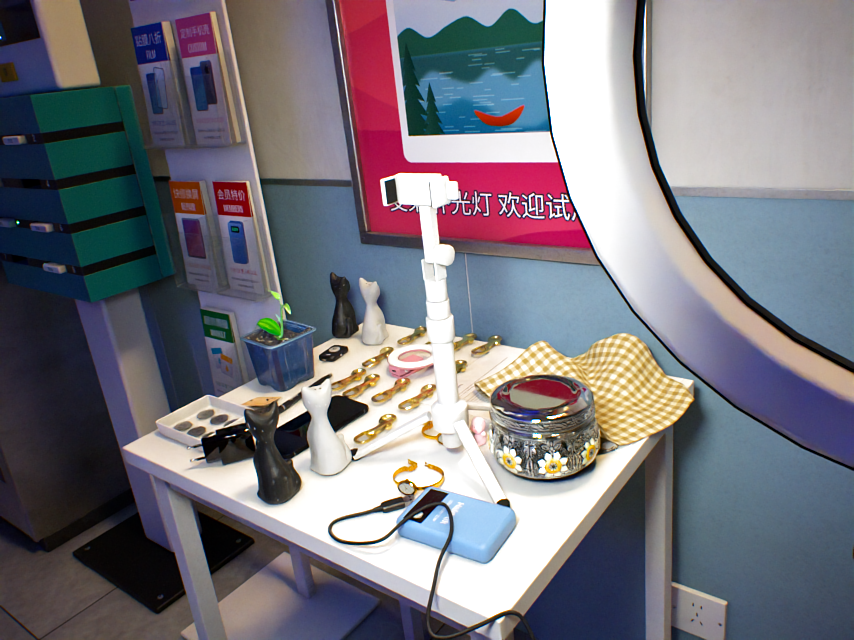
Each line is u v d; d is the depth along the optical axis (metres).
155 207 1.555
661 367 1.024
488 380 0.963
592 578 1.248
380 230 1.268
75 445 1.987
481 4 0.996
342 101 1.202
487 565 0.651
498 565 0.649
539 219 1.058
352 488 0.793
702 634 1.134
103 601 1.755
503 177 1.071
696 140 0.887
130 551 1.906
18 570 1.910
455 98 1.076
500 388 0.790
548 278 1.090
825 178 0.815
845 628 0.989
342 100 1.202
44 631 1.681
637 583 1.190
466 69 1.047
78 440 1.992
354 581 1.721
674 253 0.219
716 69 0.846
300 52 1.247
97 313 1.651
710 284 0.218
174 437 0.942
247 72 1.349
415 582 0.641
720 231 0.906
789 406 0.212
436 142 1.125
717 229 0.908
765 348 0.212
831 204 0.819
